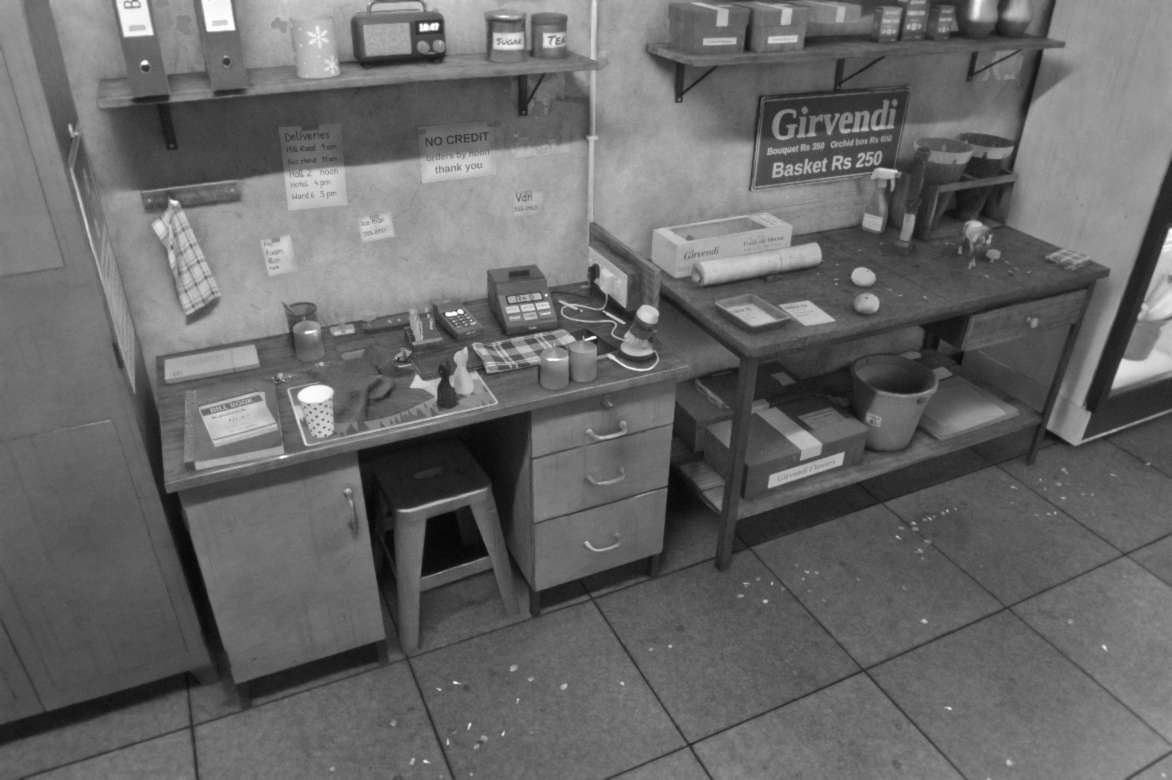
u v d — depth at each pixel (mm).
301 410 1970
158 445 2078
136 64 1664
